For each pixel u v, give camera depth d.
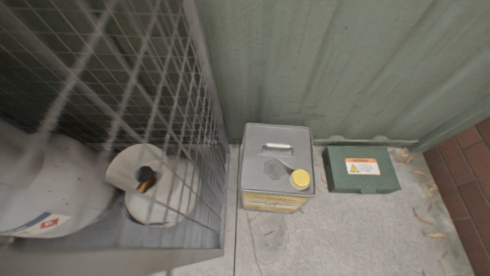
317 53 0.558
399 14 0.472
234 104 0.749
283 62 0.580
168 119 0.882
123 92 0.701
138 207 0.676
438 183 0.961
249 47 0.564
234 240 0.855
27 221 0.588
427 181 0.981
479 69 0.620
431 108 0.772
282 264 0.819
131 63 0.621
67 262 0.126
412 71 0.616
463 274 0.817
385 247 0.853
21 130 0.808
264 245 0.848
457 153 0.879
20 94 0.746
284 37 0.514
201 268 0.812
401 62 0.615
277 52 0.552
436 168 0.970
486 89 0.686
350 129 0.925
